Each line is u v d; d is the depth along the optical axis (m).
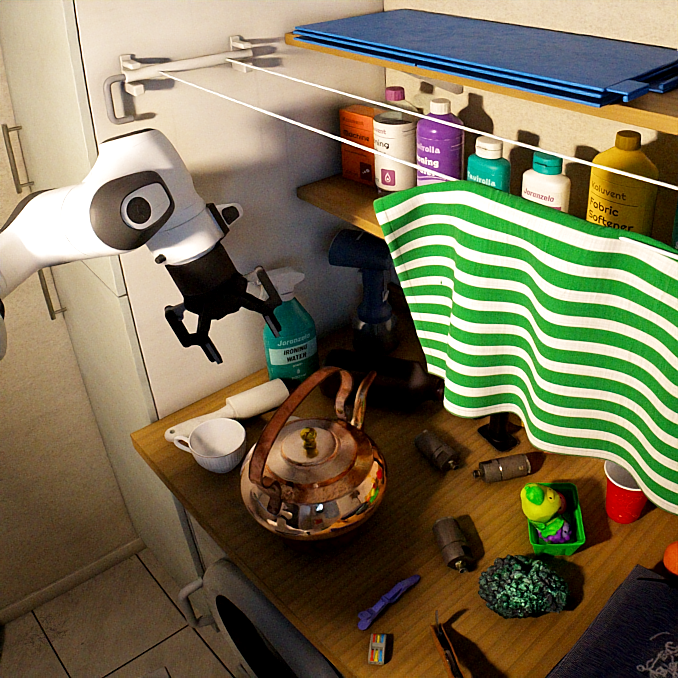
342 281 1.365
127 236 0.683
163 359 1.093
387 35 0.992
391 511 0.925
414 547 0.861
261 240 1.195
